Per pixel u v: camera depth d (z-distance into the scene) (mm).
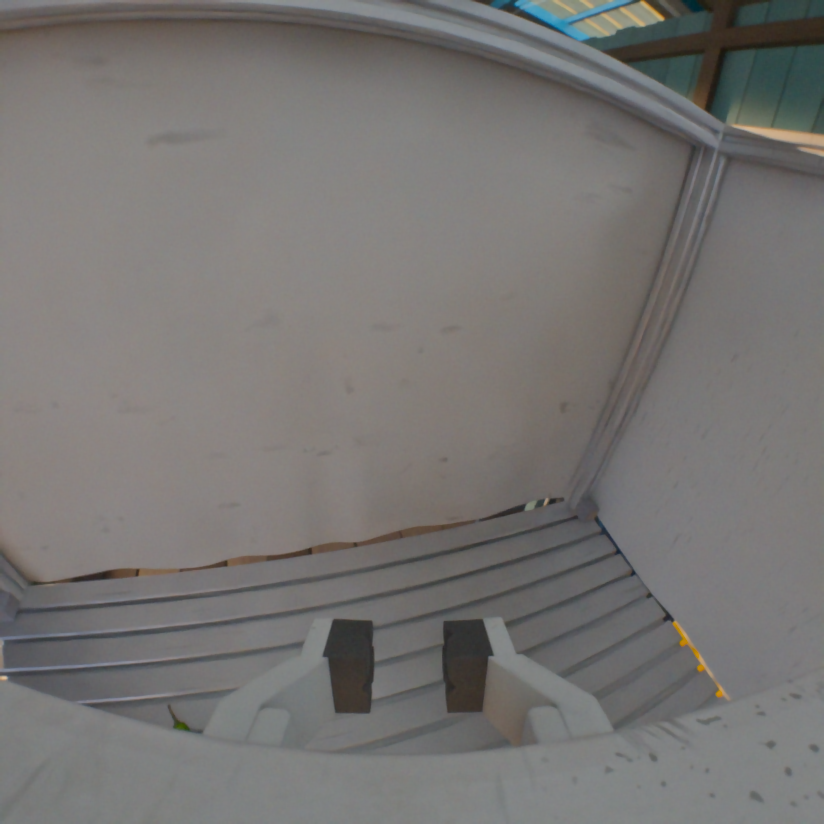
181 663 368
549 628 458
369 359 375
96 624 365
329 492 473
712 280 381
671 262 401
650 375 497
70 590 389
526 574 526
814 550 290
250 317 309
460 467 520
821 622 273
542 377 466
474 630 84
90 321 255
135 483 361
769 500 338
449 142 272
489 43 203
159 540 418
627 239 385
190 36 169
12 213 187
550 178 317
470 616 466
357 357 370
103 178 200
